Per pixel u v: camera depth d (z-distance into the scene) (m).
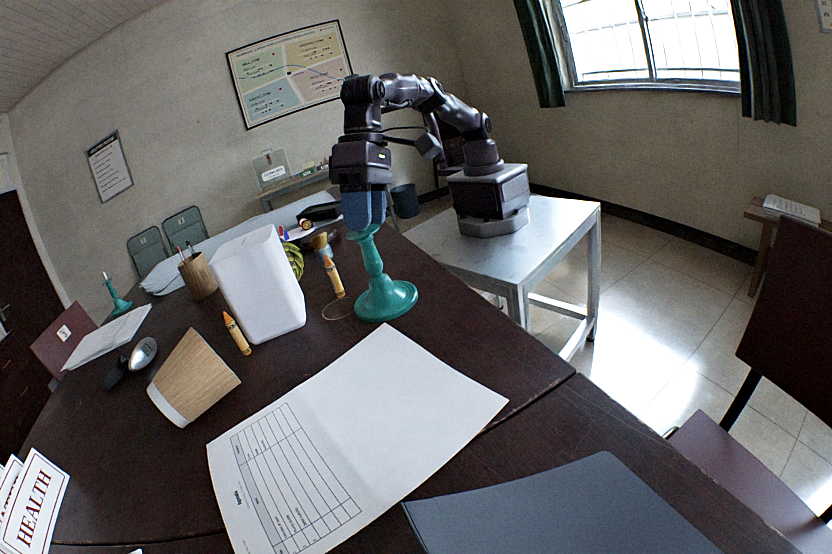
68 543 0.127
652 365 1.025
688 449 0.352
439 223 1.187
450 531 0.111
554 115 2.386
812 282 0.213
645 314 1.273
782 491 0.182
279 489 0.245
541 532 0.118
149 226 2.536
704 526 0.115
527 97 2.576
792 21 0.465
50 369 0.654
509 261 0.825
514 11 2.165
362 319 0.480
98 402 0.399
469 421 0.282
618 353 1.146
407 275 0.574
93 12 1.245
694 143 1.366
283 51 2.539
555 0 1.831
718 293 1.178
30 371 1.140
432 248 1.011
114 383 0.449
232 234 1.310
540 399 0.283
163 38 1.996
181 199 2.611
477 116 0.871
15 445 0.699
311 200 1.433
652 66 1.455
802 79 0.571
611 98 1.803
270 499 0.234
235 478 0.257
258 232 0.500
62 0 0.821
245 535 0.197
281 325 0.483
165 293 0.856
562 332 1.364
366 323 0.473
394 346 0.403
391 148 3.280
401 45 2.938
